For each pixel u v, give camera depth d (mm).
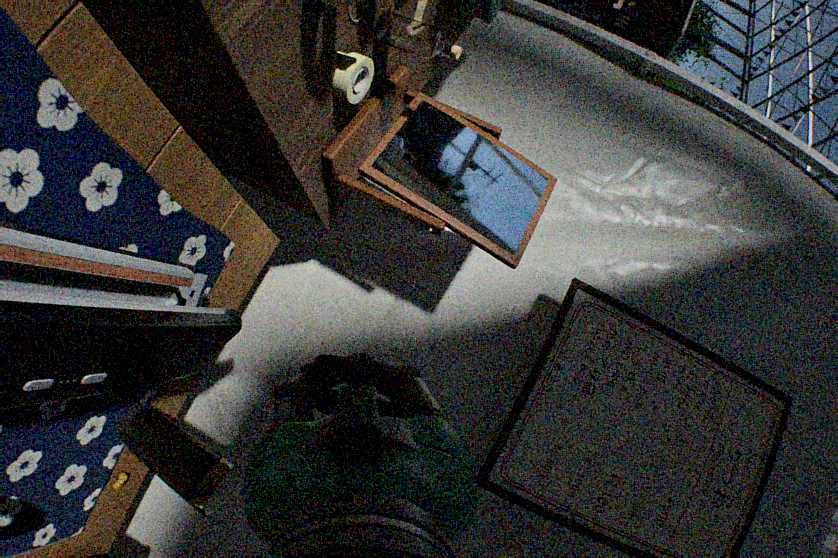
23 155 216
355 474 128
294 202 598
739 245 750
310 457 138
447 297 727
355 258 747
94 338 227
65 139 242
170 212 384
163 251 400
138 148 312
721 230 779
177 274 381
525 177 564
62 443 349
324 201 568
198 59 324
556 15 843
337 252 754
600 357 612
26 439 299
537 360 610
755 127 780
